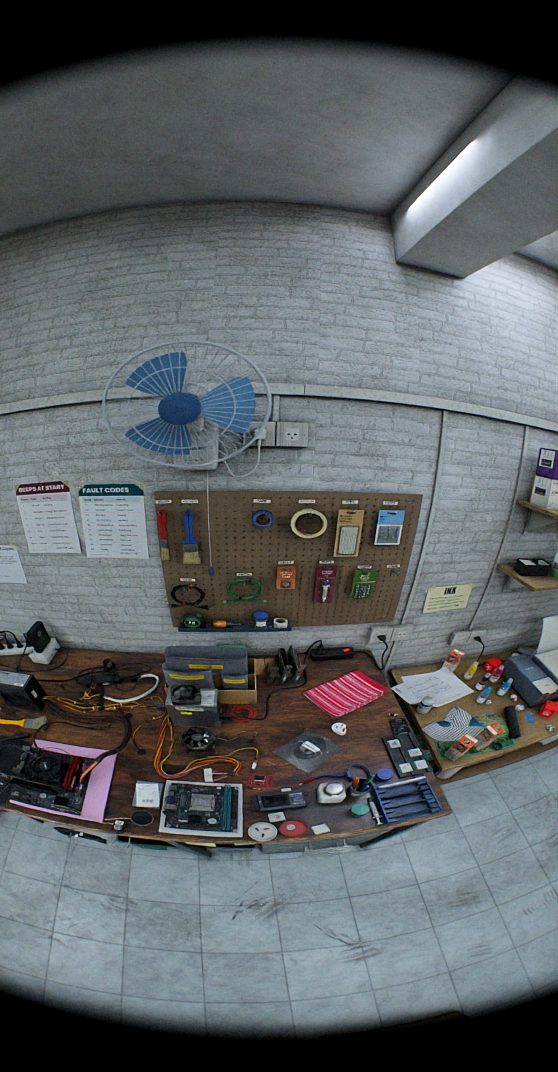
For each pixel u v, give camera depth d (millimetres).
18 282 603
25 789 505
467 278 723
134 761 719
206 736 815
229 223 601
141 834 462
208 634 1249
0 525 988
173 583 1116
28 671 1030
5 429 849
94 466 945
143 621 1203
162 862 743
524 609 1369
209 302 752
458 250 540
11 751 634
